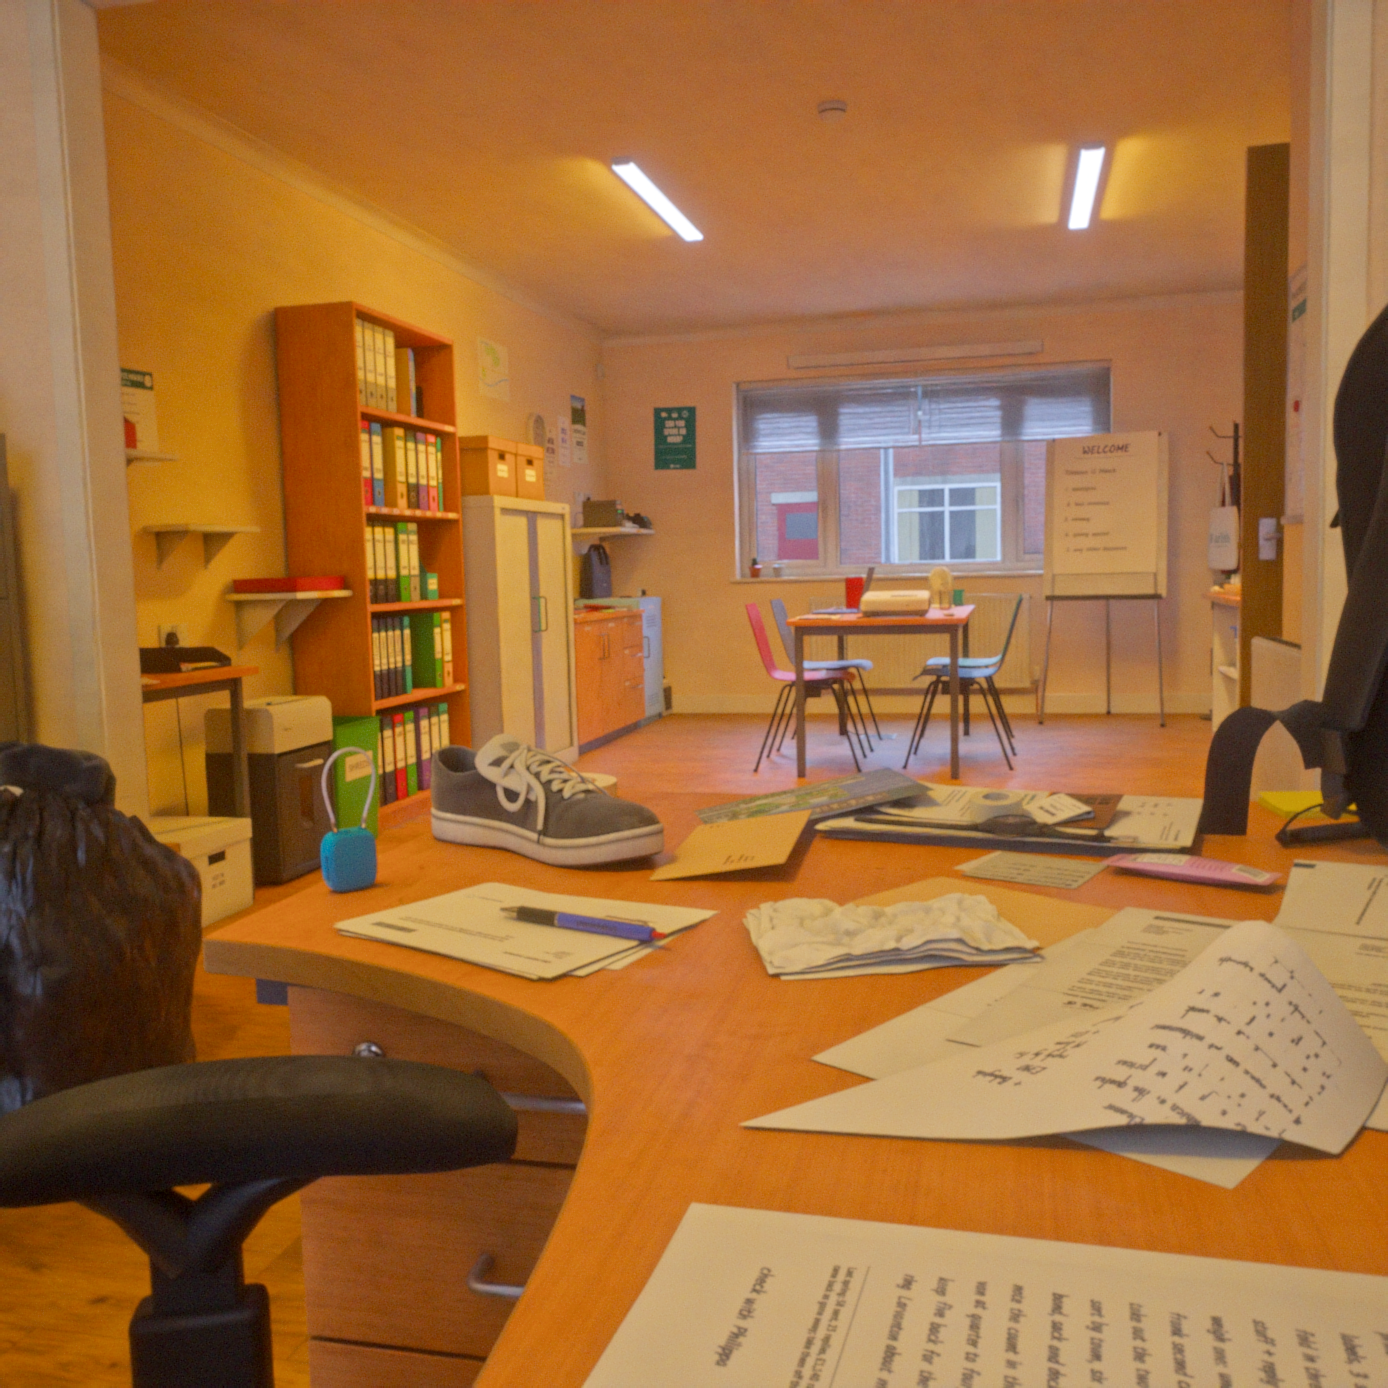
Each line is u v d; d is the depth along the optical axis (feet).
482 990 2.553
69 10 9.258
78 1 9.348
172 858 8.237
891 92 14.360
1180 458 26.287
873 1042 2.209
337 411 15.872
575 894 3.293
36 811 7.423
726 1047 2.215
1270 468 11.255
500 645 18.893
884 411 27.685
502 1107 2.368
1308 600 7.802
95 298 9.509
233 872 12.631
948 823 3.788
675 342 28.503
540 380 25.116
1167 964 2.571
